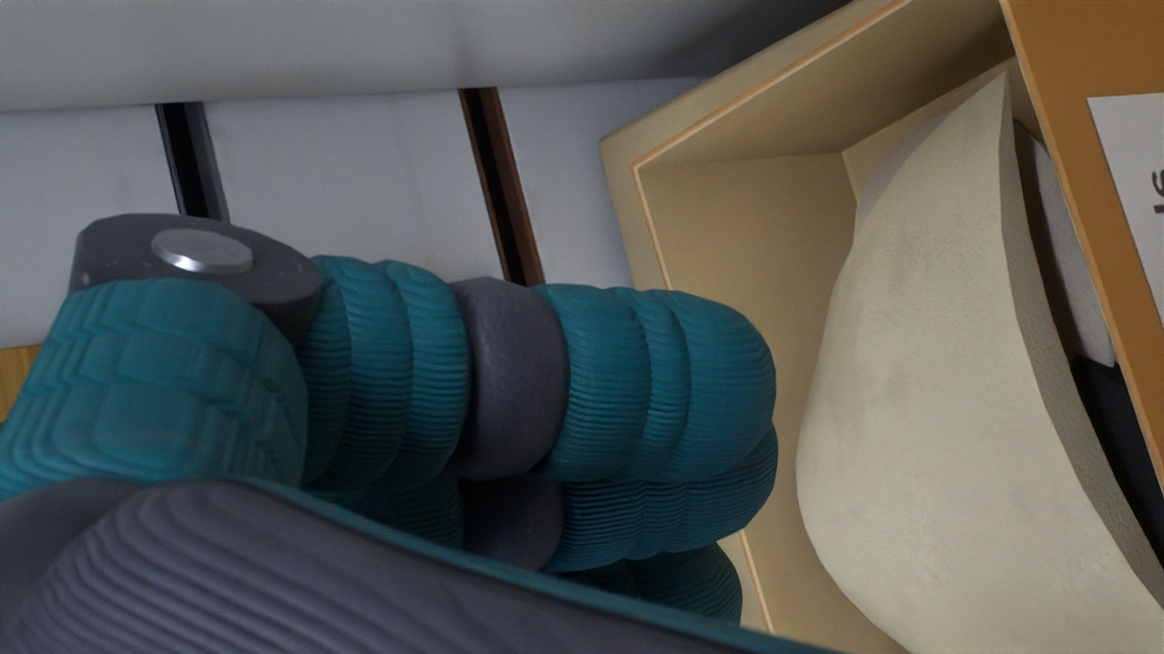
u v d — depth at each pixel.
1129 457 0.483
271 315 0.121
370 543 0.087
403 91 0.647
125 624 0.083
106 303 0.115
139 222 0.127
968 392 0.476
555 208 0.669
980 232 0.477
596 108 0.689
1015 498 0.469
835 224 0.585
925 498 0.492
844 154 0.594
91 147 0.582
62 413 0.101
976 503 0.479
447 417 0.128
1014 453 0.467
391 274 0.131
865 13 0.586
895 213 0.513
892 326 0.500
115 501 0.094
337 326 0.125
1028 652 0.487
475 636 0.082
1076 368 0.500
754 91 0.514
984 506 0.477
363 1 0.549
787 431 0.552
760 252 0.566
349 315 0.126
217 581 0.084
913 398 0.491
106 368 0.107
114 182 0.584
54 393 0.104
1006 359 0.465
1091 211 0.449
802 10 0.662
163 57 0.553
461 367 0.129
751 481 0.155
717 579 0.167
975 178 0.484
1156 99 0.473
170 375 0.106
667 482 0.143
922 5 0.480
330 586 0.084
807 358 0.564
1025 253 0.472
